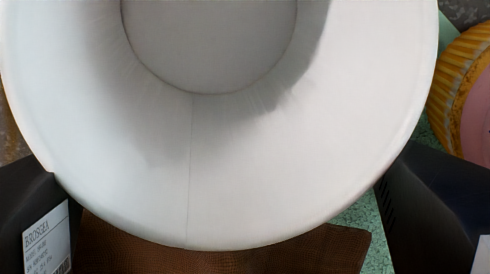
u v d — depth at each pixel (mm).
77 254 208
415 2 104
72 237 115
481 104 164
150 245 209
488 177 97
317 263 217
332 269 218
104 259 210
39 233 94
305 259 216
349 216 213
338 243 215
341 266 218
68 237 111
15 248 84
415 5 104
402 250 107
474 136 167
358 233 214
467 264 78
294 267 216
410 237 102
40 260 94
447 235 85
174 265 206
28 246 89
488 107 162
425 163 105
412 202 101
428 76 105
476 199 87
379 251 219
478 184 94
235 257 188
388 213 116
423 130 205
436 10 101
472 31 190
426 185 94
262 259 209
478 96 165
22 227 87
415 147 116
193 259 199
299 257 215
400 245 109
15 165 108
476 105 165
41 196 97
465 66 174
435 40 103
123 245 210
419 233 97
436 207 89
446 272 86
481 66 165
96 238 207
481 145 167
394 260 113
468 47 181
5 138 195
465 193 90
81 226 205
